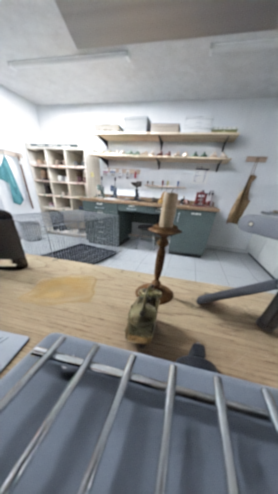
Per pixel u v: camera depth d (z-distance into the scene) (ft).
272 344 0.579
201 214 6.369
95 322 0.618
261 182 7.067
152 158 6.971
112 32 0.204
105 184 8.630
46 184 8.841
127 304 0.730
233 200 7.645
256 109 6.024
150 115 6.804
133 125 6.468
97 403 0.230
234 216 7.745
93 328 0.591
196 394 0.222
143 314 0.429
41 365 0.240
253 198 7.425
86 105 7.132
